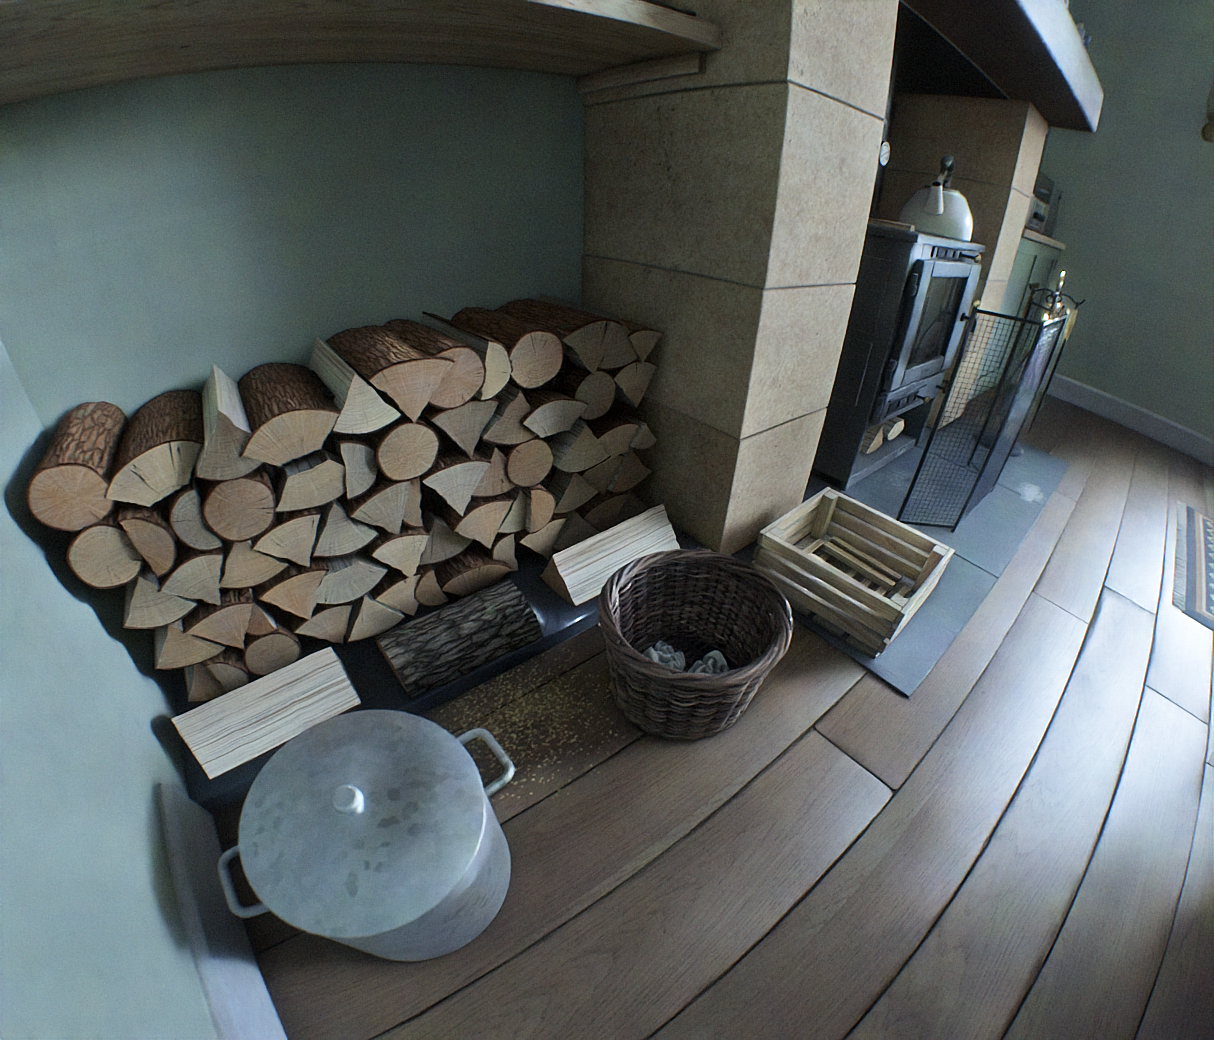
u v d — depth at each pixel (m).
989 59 0.765
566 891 0.549
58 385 0.543
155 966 0.293
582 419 0.879
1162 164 1.323
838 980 0.444
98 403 0.575
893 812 0.617
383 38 0.475
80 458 0.444
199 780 0.586
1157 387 1.733
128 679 0.567
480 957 0.477
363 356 0.662
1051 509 1.268
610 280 0.955
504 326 0.762
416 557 0.803
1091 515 1.248
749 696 0.688
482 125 0.729
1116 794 0.582
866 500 1.267
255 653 0.704
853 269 0.823
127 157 0.459
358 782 0.444
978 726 0.720
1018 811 0.591
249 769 0.612
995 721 0.725
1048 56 0.649
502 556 0.932
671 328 0.886
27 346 0.491
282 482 0.634
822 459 1.314
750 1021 0.416
